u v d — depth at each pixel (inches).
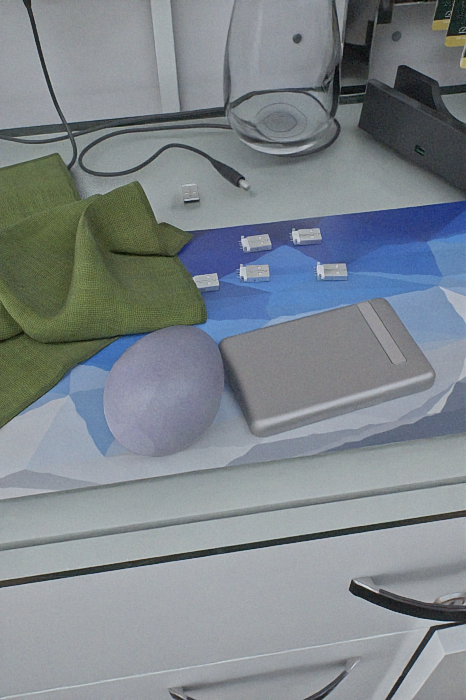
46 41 22.03
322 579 15.51
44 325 15.41
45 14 21.39
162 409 12.57
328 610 17.25
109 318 15.70
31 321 15.41
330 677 22.52
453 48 24.35
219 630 17.16
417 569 15.94
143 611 15.36
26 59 22.38
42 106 23.70
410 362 15.13
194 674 19.85
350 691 24.51
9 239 17.42
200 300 16.71
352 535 13.86
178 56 23.07
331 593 16.32
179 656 18.31
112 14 21.70
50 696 19.36
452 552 15.44
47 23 21.61
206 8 21.99
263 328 15.89
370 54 22.80
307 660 20.52
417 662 21.99
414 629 19.84
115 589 14.16
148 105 24.27
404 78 21.40
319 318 16.04
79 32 21.97
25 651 16.21
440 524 14.11
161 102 23.98
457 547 15.25
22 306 15.46
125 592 14.36
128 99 23.98
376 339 15.59
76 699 19.99
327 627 18.32
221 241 18.56
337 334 15.71
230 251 18.28
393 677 23.85
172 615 15.84
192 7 21.90
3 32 21.62
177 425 12.73
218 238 18.65
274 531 13.69
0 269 16.00
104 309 15.56
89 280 15.69
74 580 13.50
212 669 19.73
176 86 23.42
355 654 20.81
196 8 21.95
